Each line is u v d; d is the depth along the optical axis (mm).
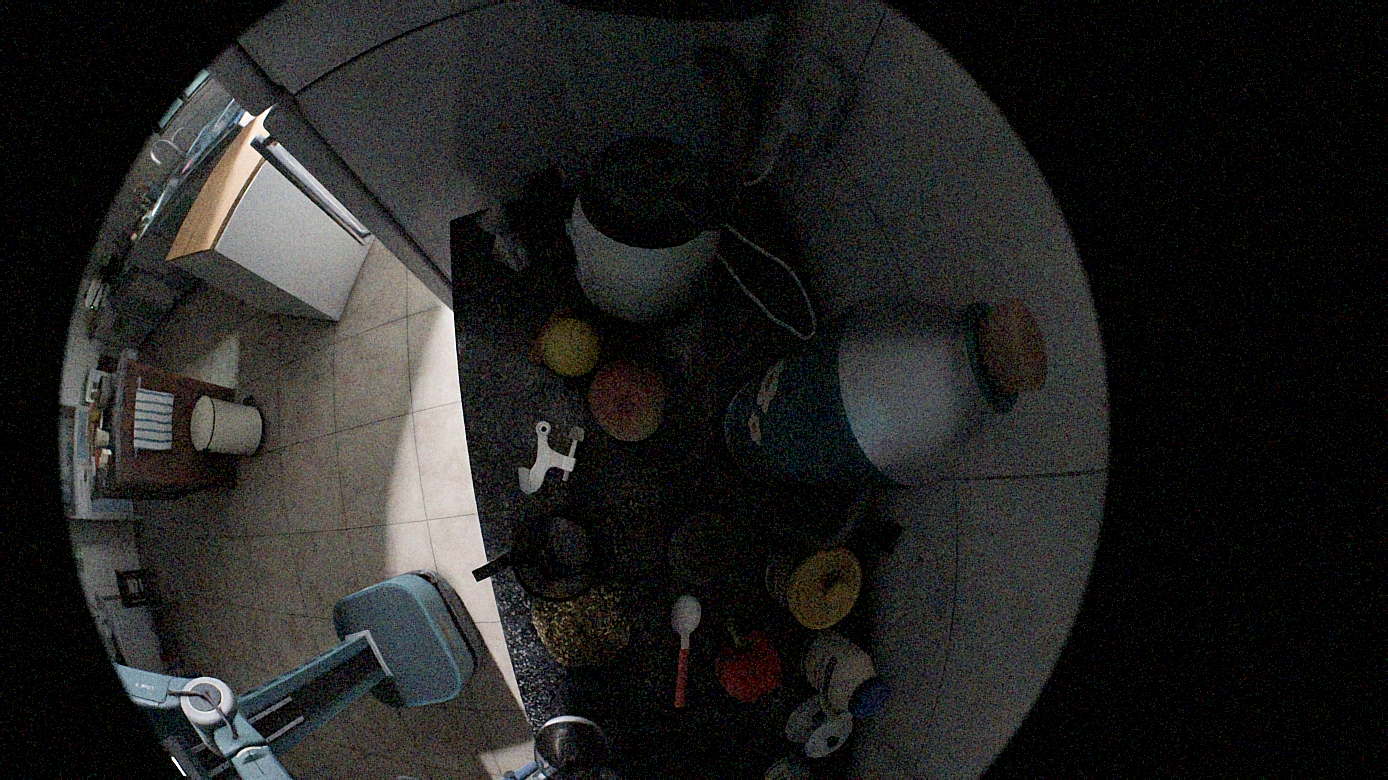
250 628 1343
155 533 1518
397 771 1196
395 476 1335
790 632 390
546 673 413
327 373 1416
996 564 172
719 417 427
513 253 432
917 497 303
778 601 371
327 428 1388
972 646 181
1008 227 110
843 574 315
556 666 413
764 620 396
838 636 340
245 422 1293
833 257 380
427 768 1190
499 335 461
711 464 423
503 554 345
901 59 111
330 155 330
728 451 422
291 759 1239
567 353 385
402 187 445
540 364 452
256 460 1421
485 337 463
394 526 1316
